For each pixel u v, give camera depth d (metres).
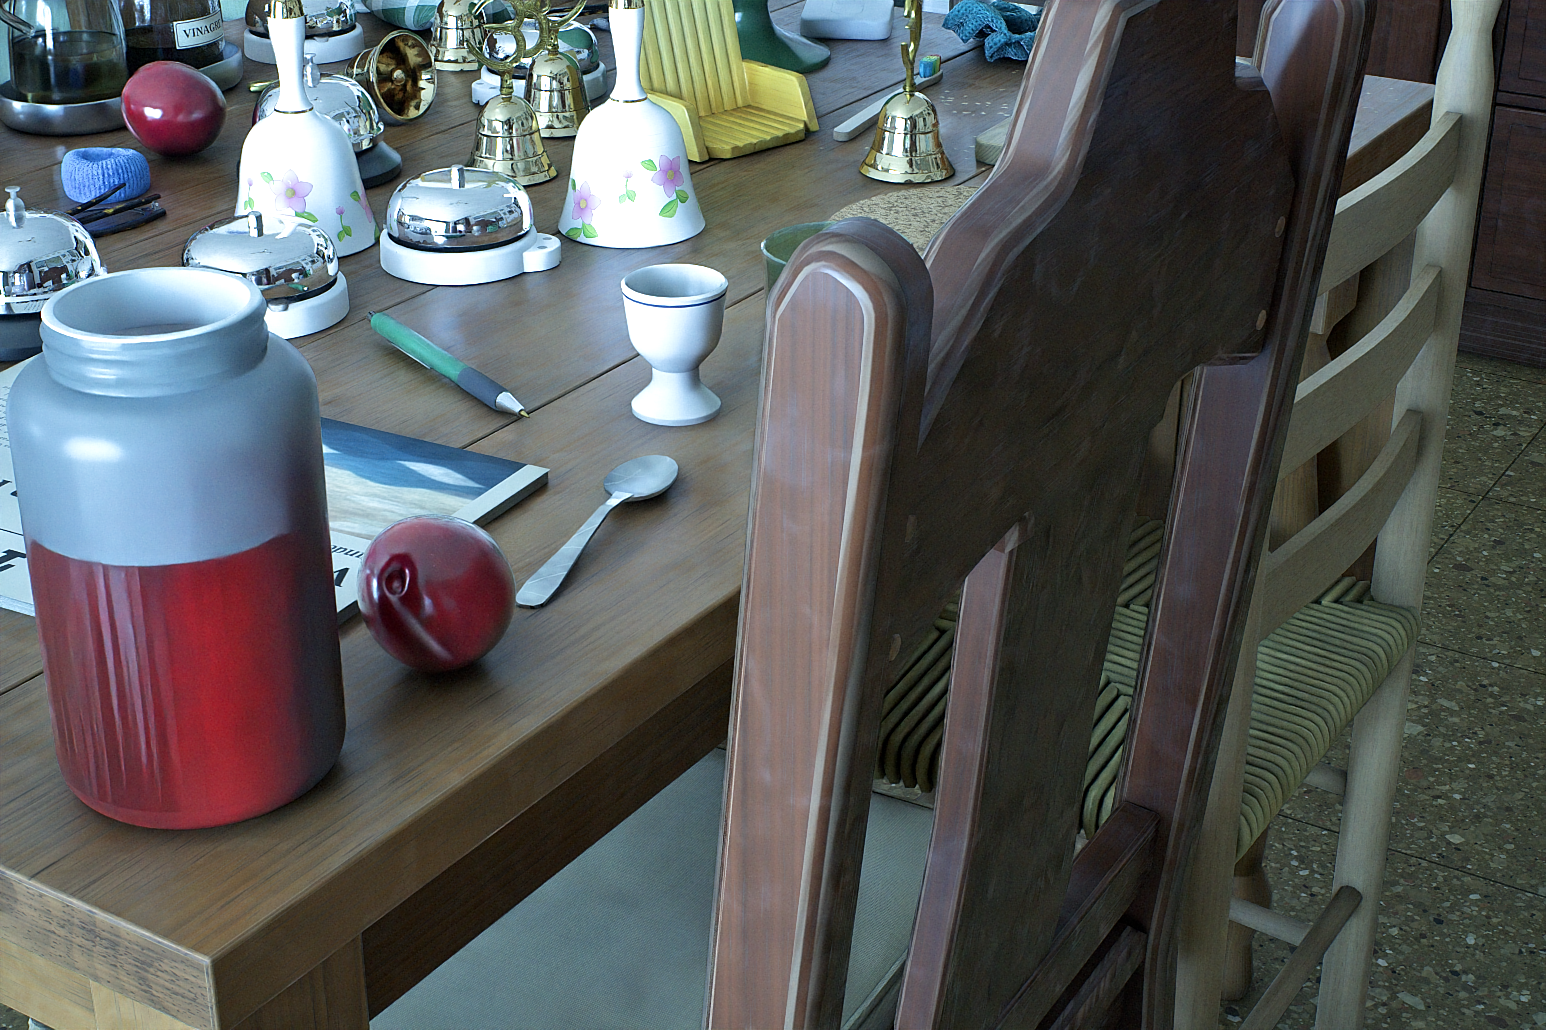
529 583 0.912
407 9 1.724
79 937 0.727
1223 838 1.326
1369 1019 1.870
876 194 1.382
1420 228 1.475
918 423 0.691
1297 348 1.072
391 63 1.538
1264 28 1.017
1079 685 0.991
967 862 0.934
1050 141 0.778
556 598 0.908
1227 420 1.091
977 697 0.893
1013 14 1.682
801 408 0.681
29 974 0.864
